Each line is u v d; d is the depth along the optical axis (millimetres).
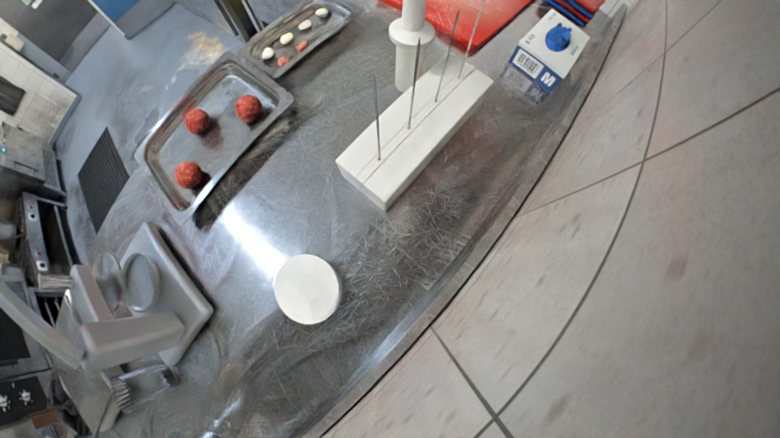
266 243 428
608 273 113
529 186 358
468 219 432
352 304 410
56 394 315
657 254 85
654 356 58
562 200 238
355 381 334
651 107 152
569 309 125
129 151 1461
